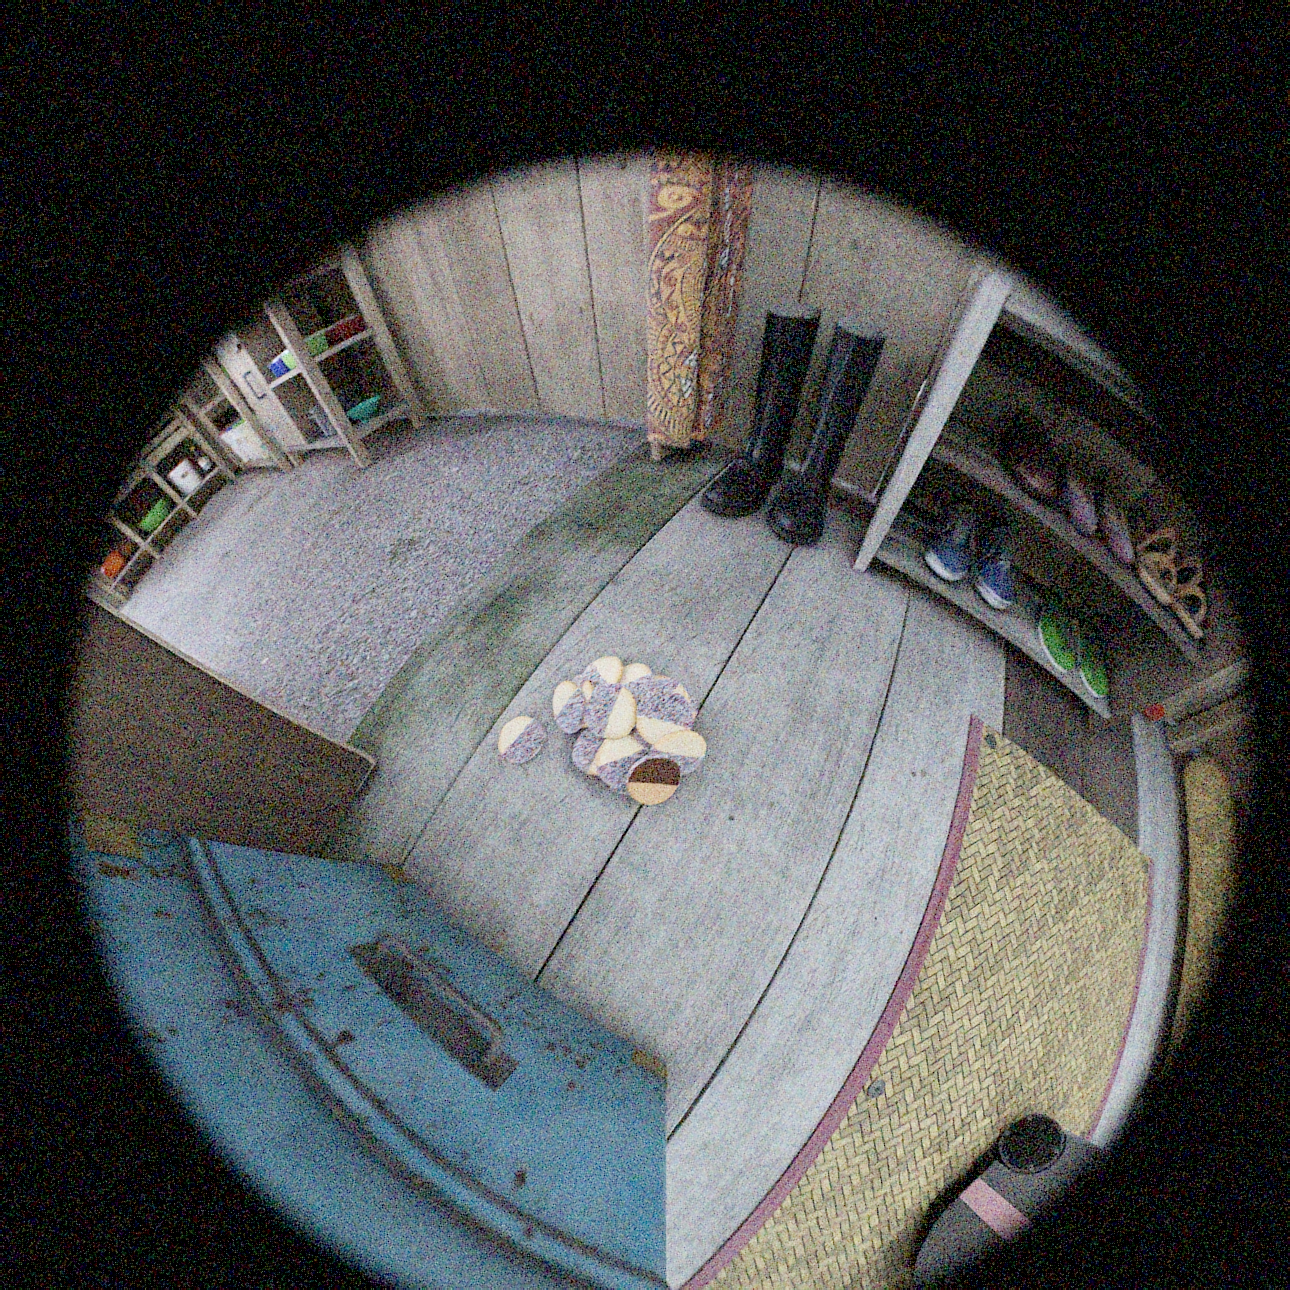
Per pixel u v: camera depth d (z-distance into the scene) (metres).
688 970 0.386
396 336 0.661
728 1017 0.364
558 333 0.597
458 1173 0.099
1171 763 0.444
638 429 0.816
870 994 0.363
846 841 0.433
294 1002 0.129
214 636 0.637
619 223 0.313
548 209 0.291
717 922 0.405
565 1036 0.298
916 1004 0.349
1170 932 0.312
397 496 0.764
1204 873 0.293
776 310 0.377
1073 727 0.483
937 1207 0.220
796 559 0.606
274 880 0.201
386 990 0.200
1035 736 0.478
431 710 0.509
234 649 0.601
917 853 0.422
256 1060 0.081
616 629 0.549
